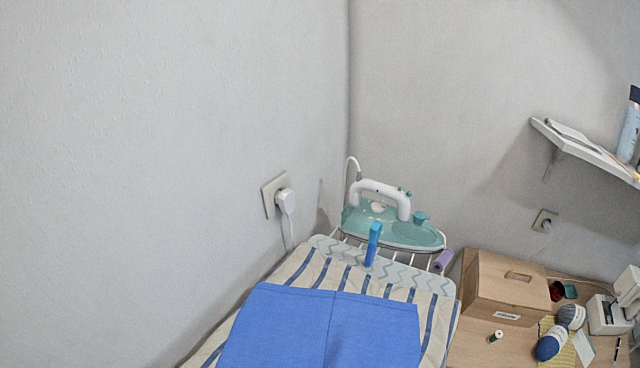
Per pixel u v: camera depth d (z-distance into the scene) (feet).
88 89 0.399
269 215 1.453
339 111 2.028
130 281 0.665
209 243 1.075
